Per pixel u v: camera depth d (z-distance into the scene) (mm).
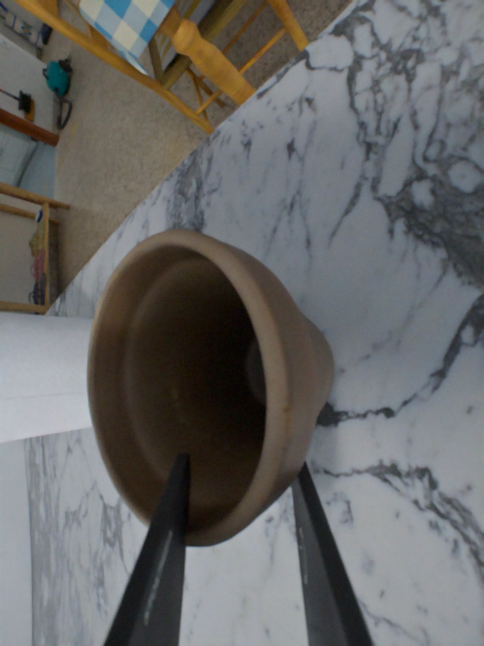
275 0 669
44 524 429
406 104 151
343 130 174
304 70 196
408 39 152
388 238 154
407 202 149
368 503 146
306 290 182
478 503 117
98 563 314
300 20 1075
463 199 132
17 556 445
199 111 940
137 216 311
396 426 143
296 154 194
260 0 1228
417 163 146
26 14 3919
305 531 79
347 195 170
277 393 74
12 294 2071
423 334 139
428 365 137
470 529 118
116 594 286
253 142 219
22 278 2172
